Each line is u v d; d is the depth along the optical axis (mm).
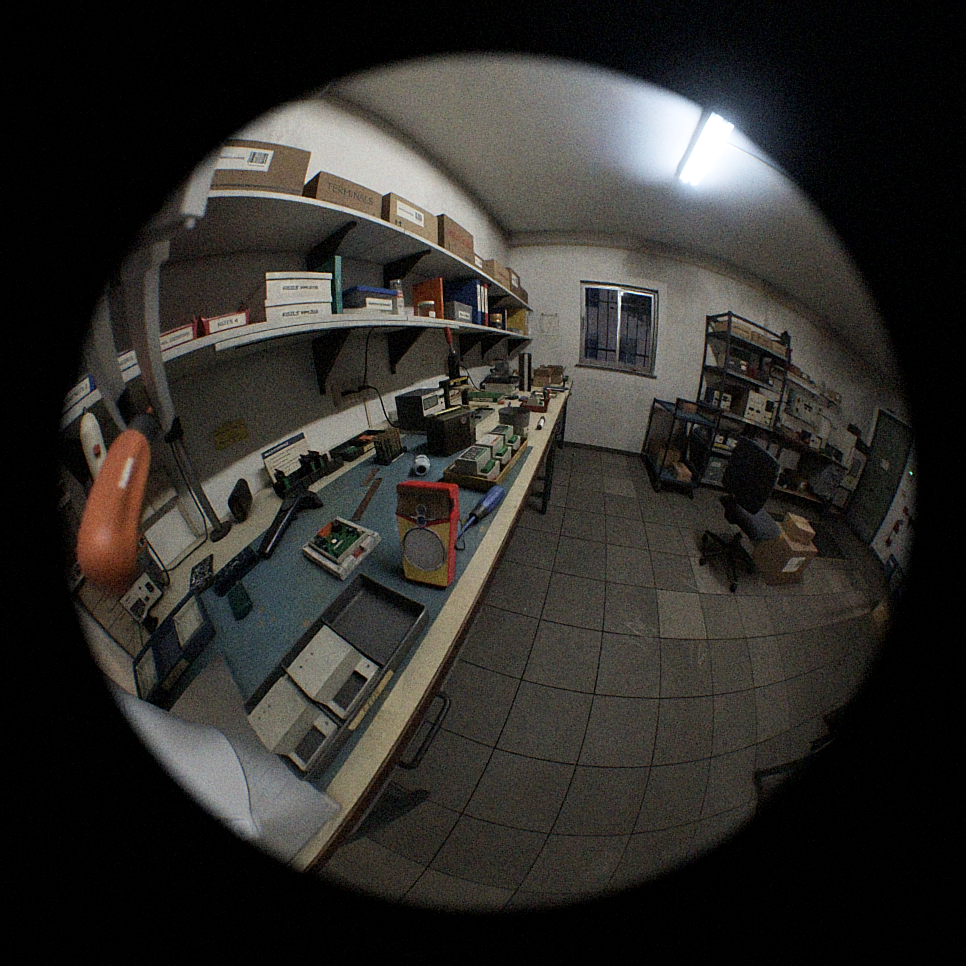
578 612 1115
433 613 267
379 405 994
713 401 1750
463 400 1066
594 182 718
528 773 459
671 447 2149
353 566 320
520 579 1338
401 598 262
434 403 838
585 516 1799
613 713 628
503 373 1942
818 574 649
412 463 626
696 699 537
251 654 165
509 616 1132
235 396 406
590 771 420
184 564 246
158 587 145
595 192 843
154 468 196
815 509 1309
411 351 1103
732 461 989
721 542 1214
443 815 286
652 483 2170
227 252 172
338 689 154
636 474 2340
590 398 2591
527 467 590
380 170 393
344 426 836
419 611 259
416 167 519
